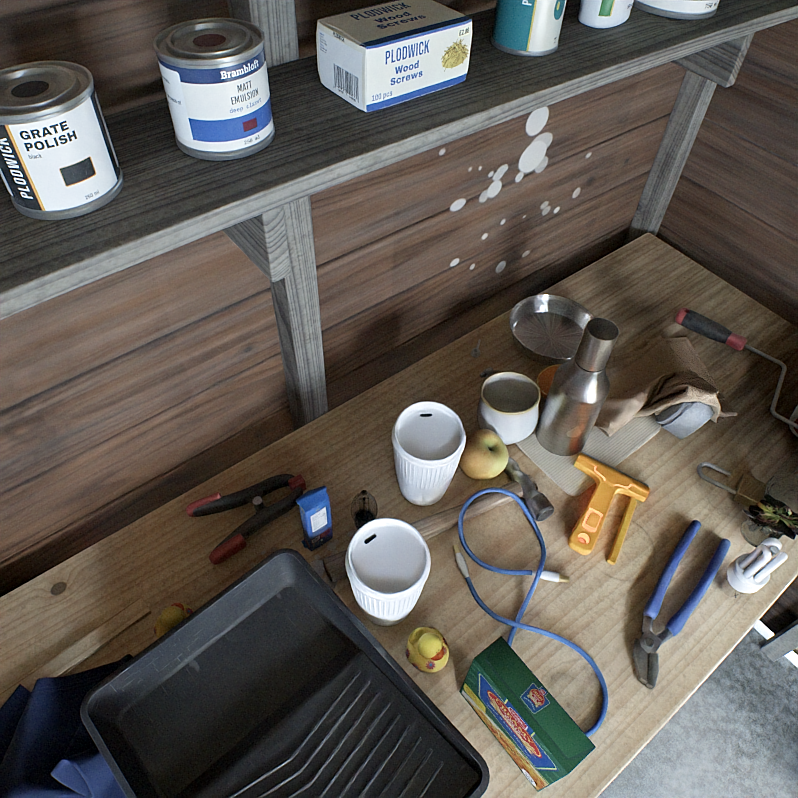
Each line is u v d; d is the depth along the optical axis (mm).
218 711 682
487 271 1075
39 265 366
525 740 595
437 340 1119
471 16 636
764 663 1562
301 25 584
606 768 659
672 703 703
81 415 719
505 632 751
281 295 760
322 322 887
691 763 1413
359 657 700
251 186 423
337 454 907
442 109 502
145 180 425
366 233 827
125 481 839
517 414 852
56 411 693
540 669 725
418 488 803
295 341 808
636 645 731
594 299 1138
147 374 744
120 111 487
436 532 814
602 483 871
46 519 789
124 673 648
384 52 465
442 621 758
